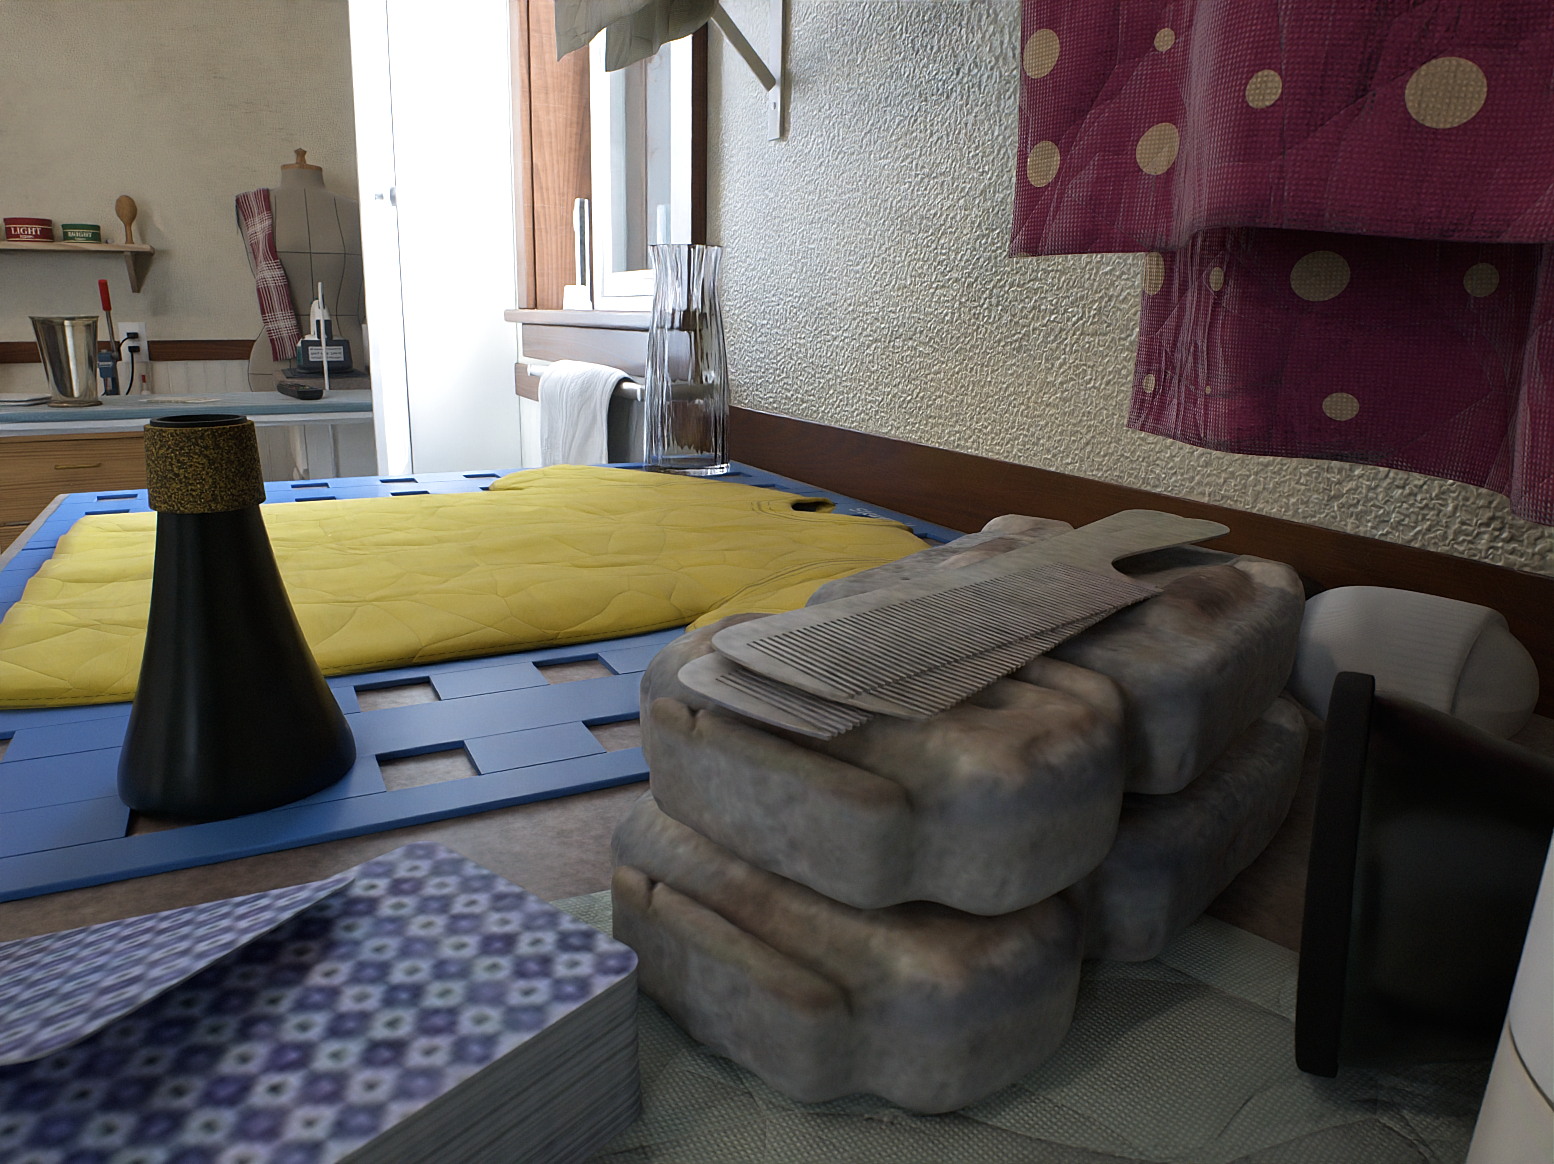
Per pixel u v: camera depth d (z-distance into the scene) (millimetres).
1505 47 204
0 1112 141
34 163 2689
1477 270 270
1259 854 282
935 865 187
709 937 195
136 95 2762
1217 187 237
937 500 769
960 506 745
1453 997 168
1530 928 137
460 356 1828
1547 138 200
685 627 483
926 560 326
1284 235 293
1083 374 627
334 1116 144
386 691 402
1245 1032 215
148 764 291
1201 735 238
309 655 320
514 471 938
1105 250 307
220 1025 162
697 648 233
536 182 1676
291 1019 164
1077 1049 210
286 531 626
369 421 1874
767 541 618
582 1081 175
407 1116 145
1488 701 329
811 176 890
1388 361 288
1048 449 662
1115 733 206
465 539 618
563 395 1248
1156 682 234
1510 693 328
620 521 683
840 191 851
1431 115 211
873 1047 185
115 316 2865
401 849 218
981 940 190
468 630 448
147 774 290
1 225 2687
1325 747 181
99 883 260
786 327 958
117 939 195
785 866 195
